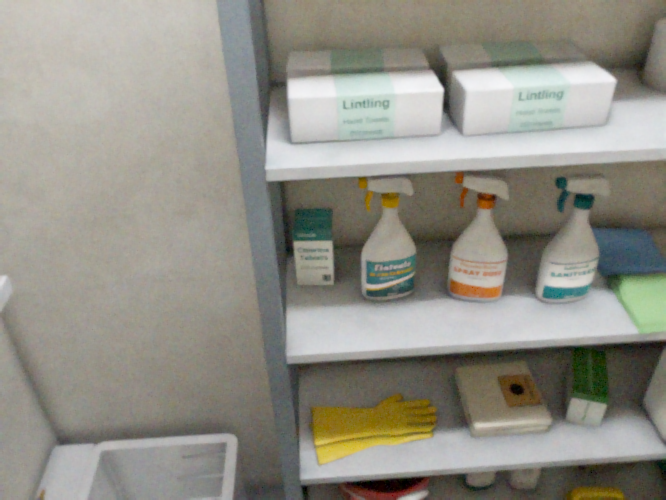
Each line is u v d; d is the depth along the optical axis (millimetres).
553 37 1124
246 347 1541
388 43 1112
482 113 921
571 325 1145
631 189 1333
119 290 1408
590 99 928
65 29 1062
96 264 1360
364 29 1094
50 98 1132
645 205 1361
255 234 942
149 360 1546
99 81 1119
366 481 1738
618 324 1144
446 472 1347
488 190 1072
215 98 1152
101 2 1040
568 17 1105
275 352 1095
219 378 1601
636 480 1723
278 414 1196
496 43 1057
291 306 1208
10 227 1290
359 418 1433
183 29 1074
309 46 1106
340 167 883
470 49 1038
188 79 1127
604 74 931
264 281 998
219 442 1649
